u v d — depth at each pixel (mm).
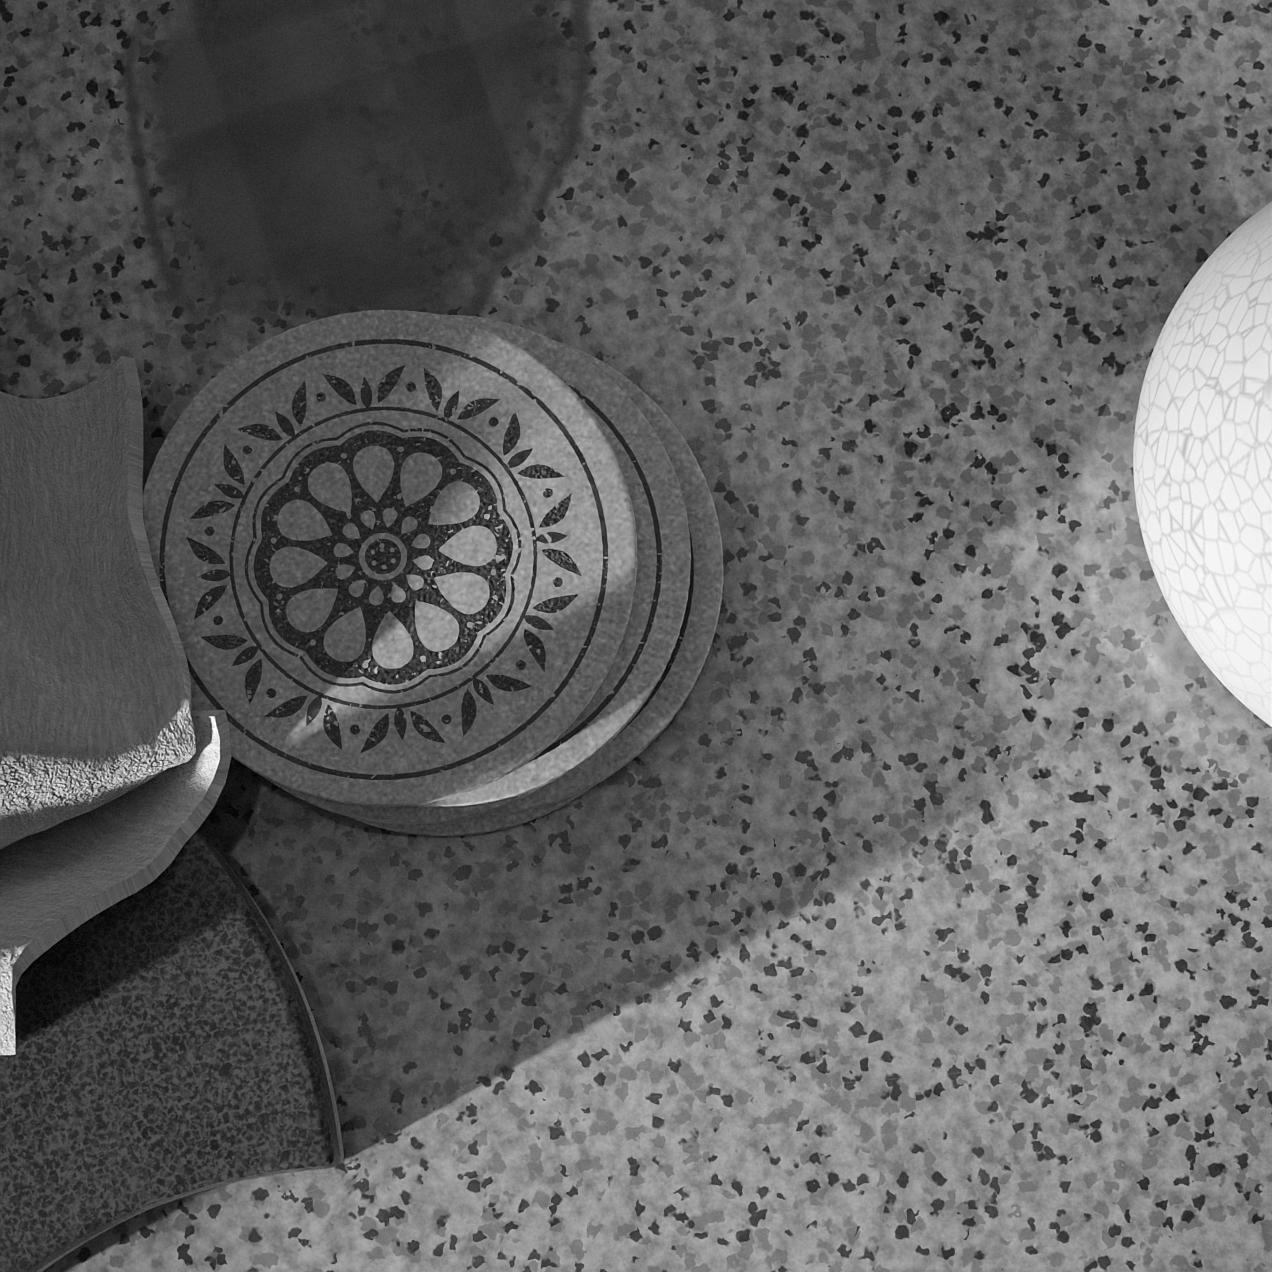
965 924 554
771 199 577
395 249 573
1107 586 565
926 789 558
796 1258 543
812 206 577
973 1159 547
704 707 560
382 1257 542
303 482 541
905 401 571
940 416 570
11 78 578
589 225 575
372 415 544
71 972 522
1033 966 553
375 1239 542
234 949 523
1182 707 562
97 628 538
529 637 537
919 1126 548
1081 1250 544
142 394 568
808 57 582
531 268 574
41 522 551
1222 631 520
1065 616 564
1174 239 577
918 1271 543
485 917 553
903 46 583
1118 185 579
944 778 559
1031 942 554
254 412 543
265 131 577
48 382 568
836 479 568
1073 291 575
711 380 571
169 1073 519
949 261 575
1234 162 580
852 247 576
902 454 569
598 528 541
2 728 515
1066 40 584
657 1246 543
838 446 569
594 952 552
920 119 580
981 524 567
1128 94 582
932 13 584
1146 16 585
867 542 566
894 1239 544
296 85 578
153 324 570
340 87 579
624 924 553
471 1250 542
